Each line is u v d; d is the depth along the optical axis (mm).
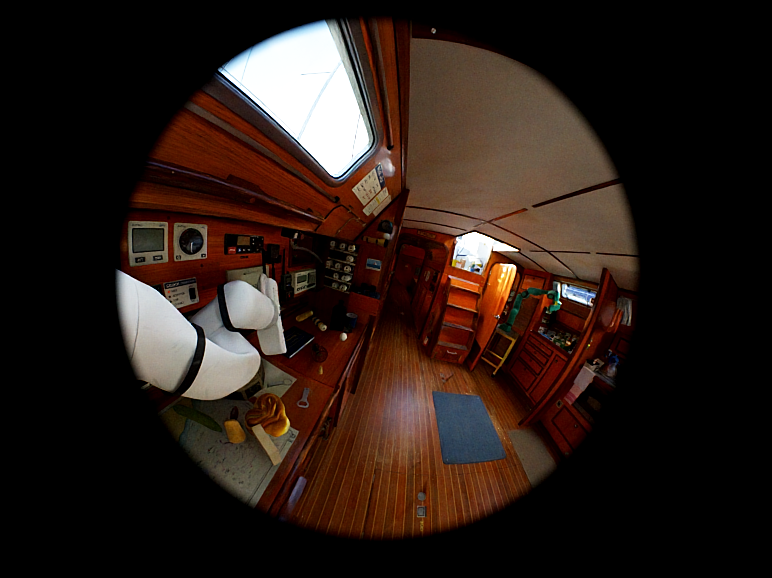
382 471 591
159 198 71
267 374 459
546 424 721
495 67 93
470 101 210
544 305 1569
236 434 172
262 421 260
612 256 386
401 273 7164
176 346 58
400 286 6776
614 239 286
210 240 316
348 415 1019
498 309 1756
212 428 166
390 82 183
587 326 629
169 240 184
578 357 675
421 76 175
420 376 1702
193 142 70
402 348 2260
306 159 252
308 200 377
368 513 293
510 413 1078
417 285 4412
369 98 201
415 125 356
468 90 179
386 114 267
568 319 1254
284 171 240
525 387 1329
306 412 378
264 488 110
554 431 578
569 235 614
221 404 255
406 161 582
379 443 815
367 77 149
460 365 2033
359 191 545
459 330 2196
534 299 1757
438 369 1887
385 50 104
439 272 2473
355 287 1012
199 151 86
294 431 298
